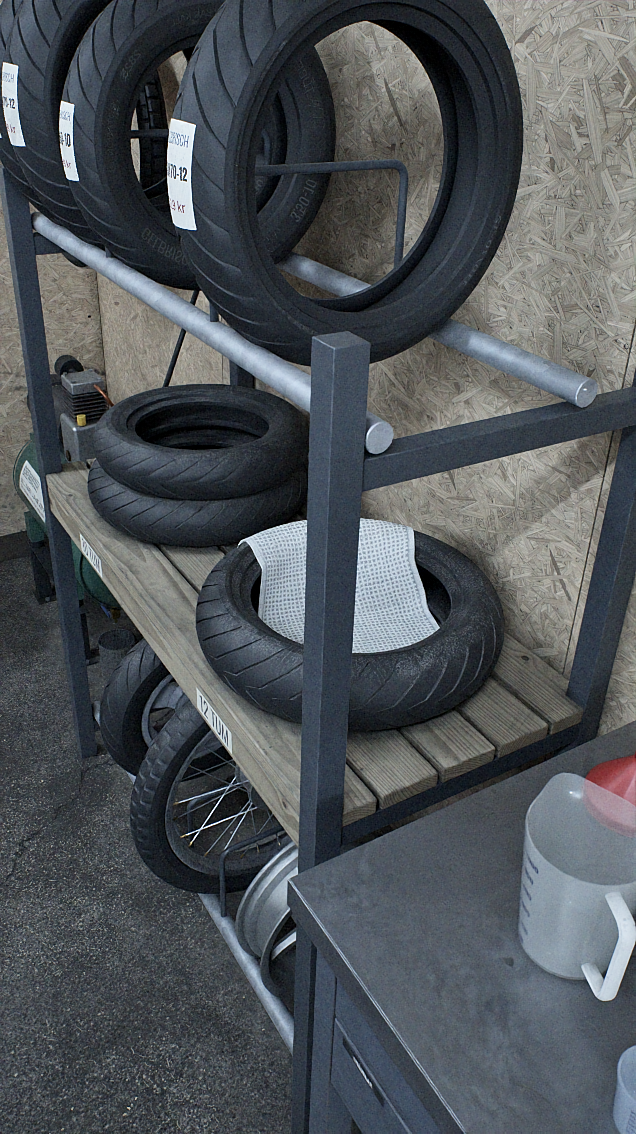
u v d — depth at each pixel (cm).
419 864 98.4
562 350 126.6
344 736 107.9
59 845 211.1
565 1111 76.6
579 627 137.2
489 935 91.1
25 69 132.3
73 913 195.5
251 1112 161.5
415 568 150.6
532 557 142.5
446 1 96.9
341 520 92.1
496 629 133.9
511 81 105.6
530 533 141.6
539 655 146.8
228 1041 172.4
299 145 141.7
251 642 126.4
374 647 144.9
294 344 107.2
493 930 91.6
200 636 134.6
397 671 122.4
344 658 101.7
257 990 167.0
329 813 113.2
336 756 108.9
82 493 187.6
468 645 128.0
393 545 152.3
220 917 179.3
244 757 130.2
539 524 139.3
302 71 135.3
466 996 85.3
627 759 104.9
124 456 163.0
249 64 89.7
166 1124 159.3
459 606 137.7
